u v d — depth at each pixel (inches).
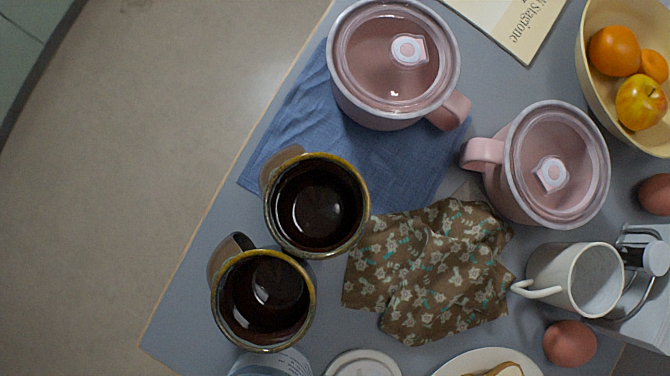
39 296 46.65
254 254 12.65
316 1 49.44
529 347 17.10
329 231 17.32
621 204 17.60
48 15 42.13
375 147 17.88
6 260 47.07
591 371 16.92
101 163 47.99
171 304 17.44
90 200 47.62
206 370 17.18
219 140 48.05
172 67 48.90
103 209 47.51
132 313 46.44
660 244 12.74
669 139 16.10
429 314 16.14
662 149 15.56
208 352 17.25
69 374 45.77
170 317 17.39
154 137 48.17
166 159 47.93
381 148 17.88
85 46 49.39
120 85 48.81
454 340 17.19
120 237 47.21
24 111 48.76
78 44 49.44
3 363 45.85
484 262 15.90
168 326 17.36
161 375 45.78
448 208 17.07
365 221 12.63
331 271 17.51
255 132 18.03
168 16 49.53
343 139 17.92
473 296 16.53
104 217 47.43
